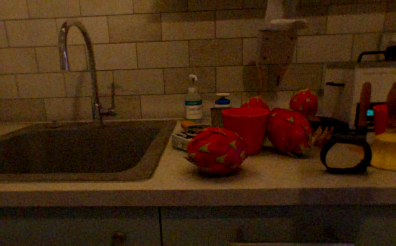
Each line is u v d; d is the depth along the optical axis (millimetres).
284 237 463
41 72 1003
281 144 551
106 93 1012
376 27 911
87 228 478
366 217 447
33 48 983
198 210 458
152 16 936
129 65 982
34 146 913
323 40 929
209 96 996
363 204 420
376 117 569
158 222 468
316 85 968
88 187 444
